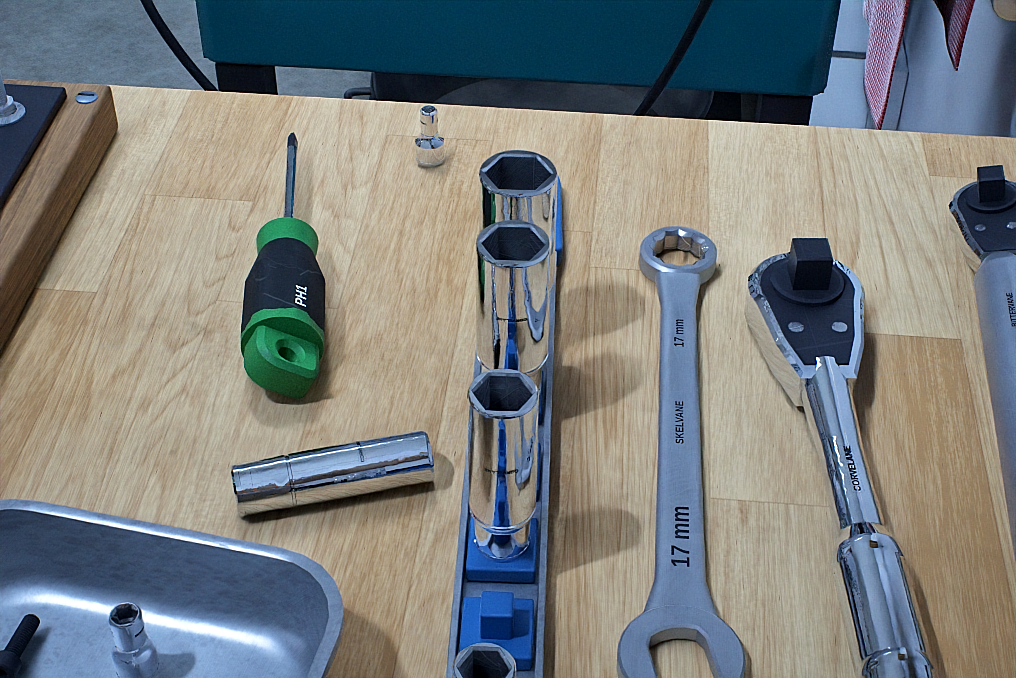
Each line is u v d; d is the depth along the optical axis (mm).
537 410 423
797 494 492
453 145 642
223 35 1201
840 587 447
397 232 596
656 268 567
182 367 536
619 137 647
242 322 530
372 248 588
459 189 618
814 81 1179
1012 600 460
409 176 624
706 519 484
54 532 441
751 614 455
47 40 2453
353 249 587
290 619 434
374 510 486
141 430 512
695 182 623
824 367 510
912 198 616
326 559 470
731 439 511
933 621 454
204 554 432
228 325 553
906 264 583
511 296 472
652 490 493
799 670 440
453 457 504
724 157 637
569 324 555
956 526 483
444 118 657
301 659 429
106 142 634
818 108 1804
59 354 541
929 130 1132
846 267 553
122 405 521
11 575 448
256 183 620
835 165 633
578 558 471
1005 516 486
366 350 543
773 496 492
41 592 449
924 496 492
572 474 498
